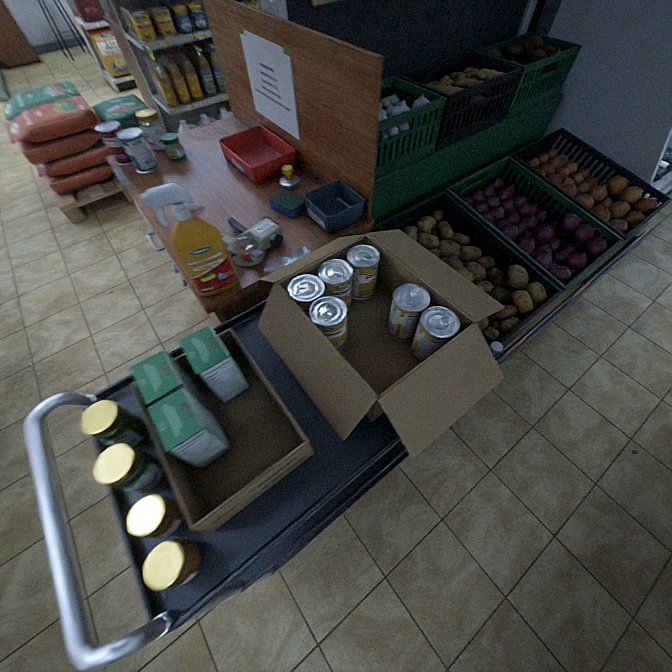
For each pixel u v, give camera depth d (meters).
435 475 1.318
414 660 1.011
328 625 1.063
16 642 1.051
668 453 1.344
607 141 1.366
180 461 0.538
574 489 1.277
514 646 1.024
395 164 1.038
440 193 1.157
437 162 1.152
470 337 0.563
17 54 4.207
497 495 1.271
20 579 1.147
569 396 1.497
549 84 1.278
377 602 1.094
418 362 0.658
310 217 0.894
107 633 1.061
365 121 0.697
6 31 4.029
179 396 0.483
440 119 1.024
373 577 1.133
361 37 0.963
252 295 0.806
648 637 1.027
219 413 0.606
